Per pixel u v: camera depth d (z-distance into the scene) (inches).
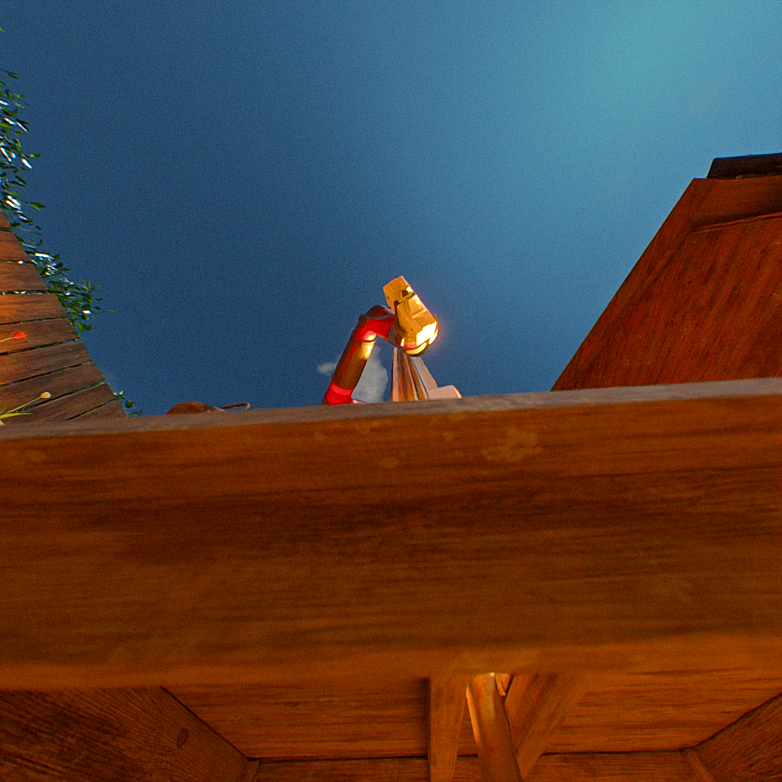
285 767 16.36
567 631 3.32
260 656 3.32
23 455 5.55
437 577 4.03
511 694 11.12
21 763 7.06
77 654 3.45
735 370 44.85
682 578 3.79
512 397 5.67
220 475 5.82
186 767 12.00
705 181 42.75
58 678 3.49
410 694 11.75
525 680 9.61
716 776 14.57
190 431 5.34
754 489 5.15
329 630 3.50
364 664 3.32
